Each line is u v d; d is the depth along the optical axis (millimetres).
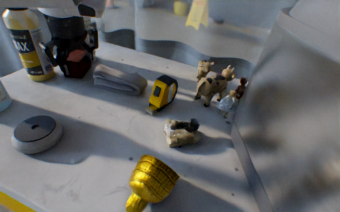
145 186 263
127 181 313
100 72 490
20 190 285
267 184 265
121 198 291
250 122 318
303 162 206
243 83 516
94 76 495
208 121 448
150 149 368
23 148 321
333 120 176
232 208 296
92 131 388
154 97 446
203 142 396
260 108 291
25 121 352
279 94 250
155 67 628
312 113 198
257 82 304
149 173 270
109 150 357
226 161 364
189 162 354
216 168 350
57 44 428
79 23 408
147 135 395
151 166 276
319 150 188
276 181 247
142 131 402
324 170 182
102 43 736
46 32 1124
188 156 365
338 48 175
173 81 443
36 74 486
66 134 375
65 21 383
